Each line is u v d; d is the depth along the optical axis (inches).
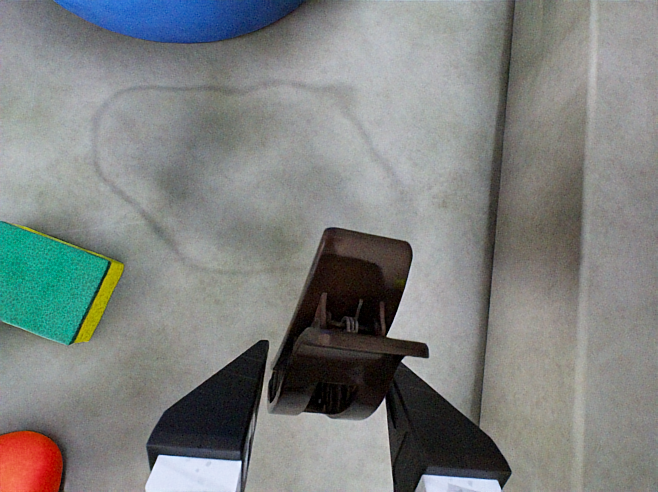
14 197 9.75
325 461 9.51
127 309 9.60
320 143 10.93
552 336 7.87
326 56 11.43
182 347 9.59
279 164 10.69
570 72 8.86
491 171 11.39
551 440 7.38
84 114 10.31
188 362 9.55
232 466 3.68
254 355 5.49
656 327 7.30
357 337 3.70
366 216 10.72
